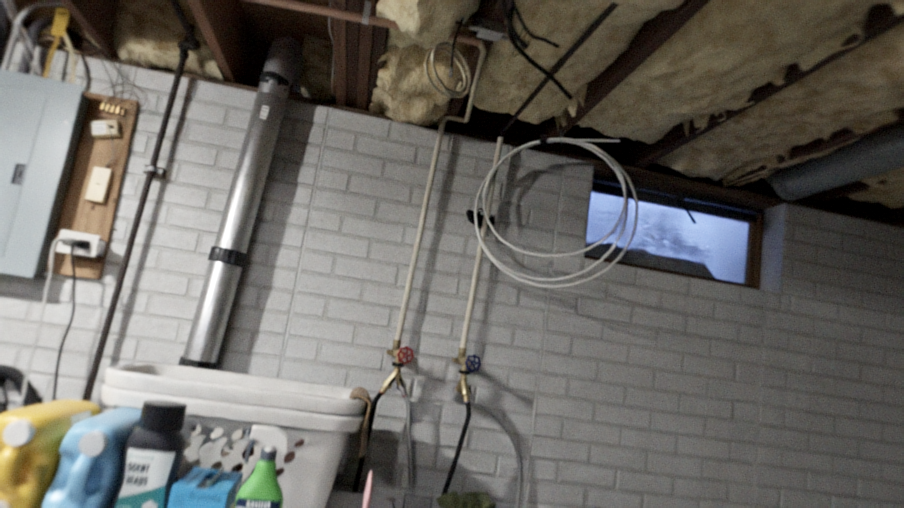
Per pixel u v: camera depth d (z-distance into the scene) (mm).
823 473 2256
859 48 1401
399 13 1415
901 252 2453
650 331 2194
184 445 1210
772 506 2198
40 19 1897
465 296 2083
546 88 1828
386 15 1478
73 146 1862
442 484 1980
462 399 1969
